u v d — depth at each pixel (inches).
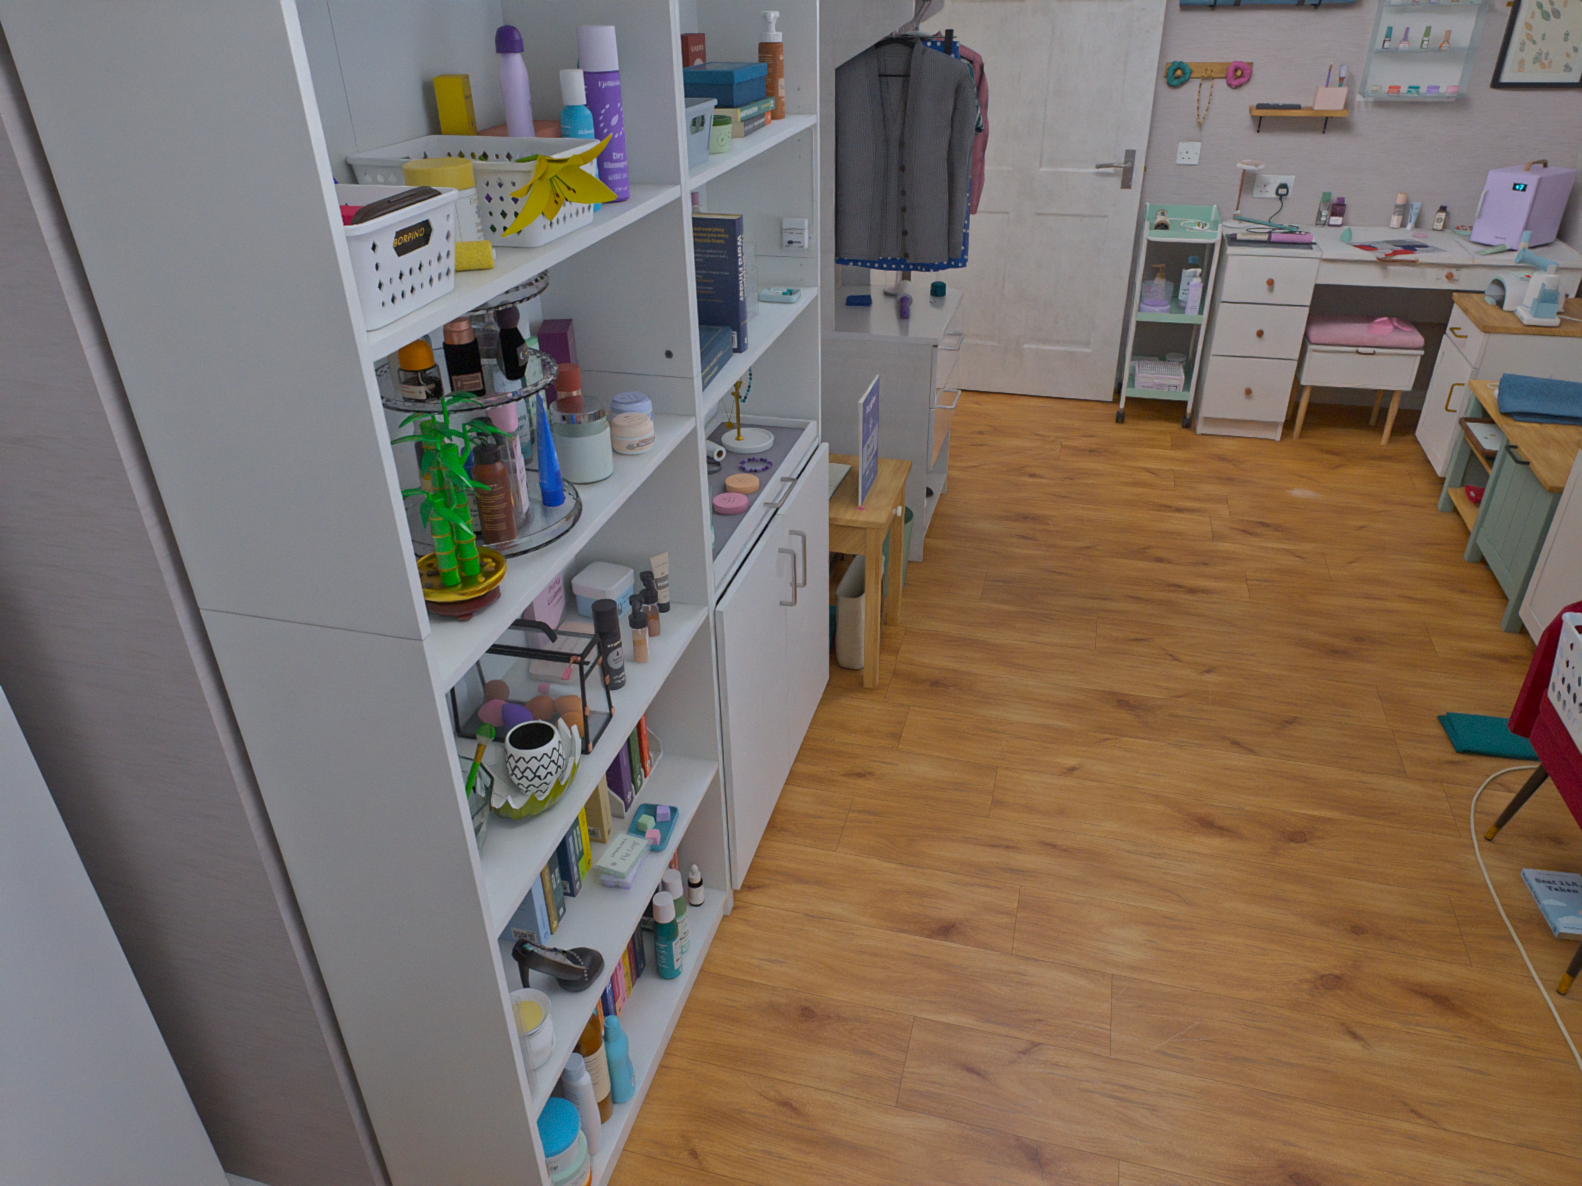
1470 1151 72.08
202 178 34.80
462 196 45.43
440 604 47.62
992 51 170.50
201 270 36.52
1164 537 147.70
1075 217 178.84
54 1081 52.04
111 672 47.51
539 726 59.16
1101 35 165.17
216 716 47.37
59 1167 52.92
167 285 37.19
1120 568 140.58
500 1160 59.65
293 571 42.16
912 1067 78.29
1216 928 88.80
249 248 35.60
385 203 37.78
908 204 123.11
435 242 40.80
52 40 33.84
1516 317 145.90
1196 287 171.38
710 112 67.05
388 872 49.82
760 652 87.92
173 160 34.76
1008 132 175.54
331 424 38.20
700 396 69.29
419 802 46.84
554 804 57.87
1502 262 154.29
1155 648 124.39
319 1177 65.52
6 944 48.72
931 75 115.96
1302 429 179.51
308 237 34.81
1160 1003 82.61
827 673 115.27
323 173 33.80
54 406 40.77
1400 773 104.88
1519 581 123.14
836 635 119.78
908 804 102.45
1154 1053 78.90
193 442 40.32
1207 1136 73.33
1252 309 166.02
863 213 125.03
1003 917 90.25
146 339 38.56
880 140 120.60
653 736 82.71
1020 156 176.59
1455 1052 78.50
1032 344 190.92
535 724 59.05
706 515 73.24
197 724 47.67
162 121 34.19
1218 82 169.81
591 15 58.92
